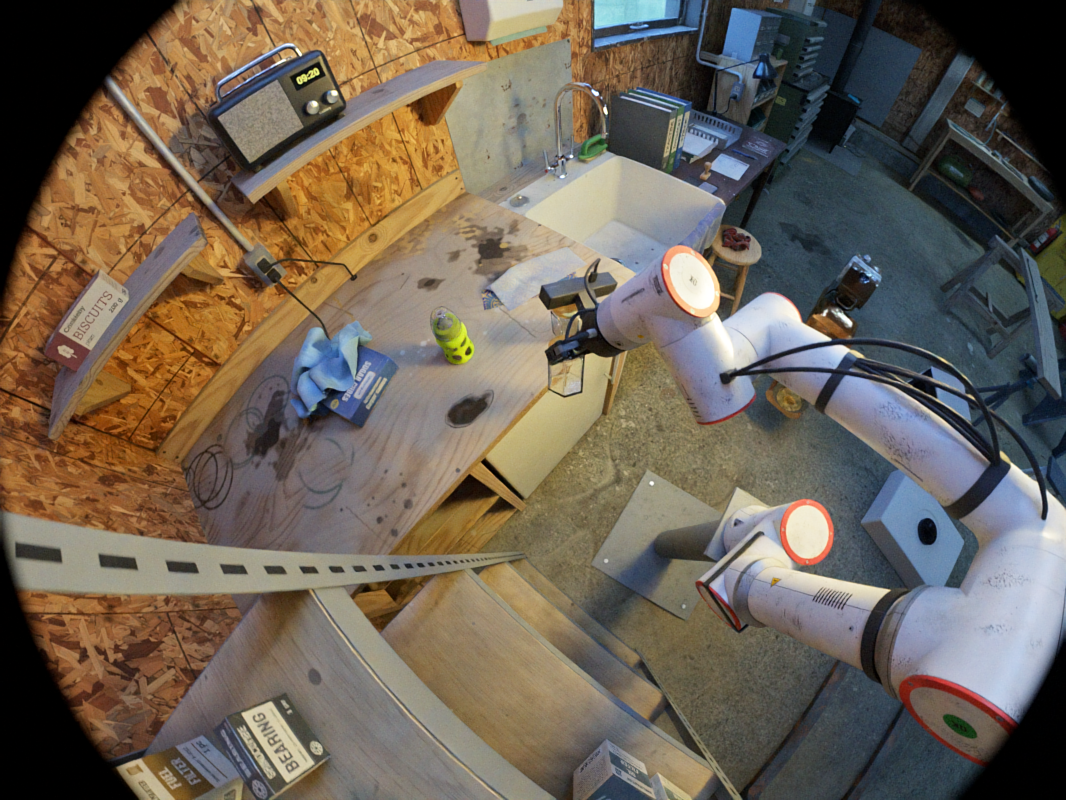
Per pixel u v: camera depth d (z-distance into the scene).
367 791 0.155
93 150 0.231
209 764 0.138
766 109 1.614
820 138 2.773
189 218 0.450
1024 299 1.790
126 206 0.341
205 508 0.672
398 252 0.931
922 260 1.977
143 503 0.513
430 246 0.925
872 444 0.269
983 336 1.659
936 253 2.016
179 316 0.565
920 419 0.221
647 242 1.337
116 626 0.285
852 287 1.274
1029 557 0.115
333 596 0.231
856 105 2.001
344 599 0.240
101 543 0.083
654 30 1.050
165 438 0.662
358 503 0.657
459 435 0.697
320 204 0.707
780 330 0.334
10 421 0.244
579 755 0.450
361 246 0.874
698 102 1.645
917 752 0.810
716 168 1.232
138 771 0.089
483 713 0.490
